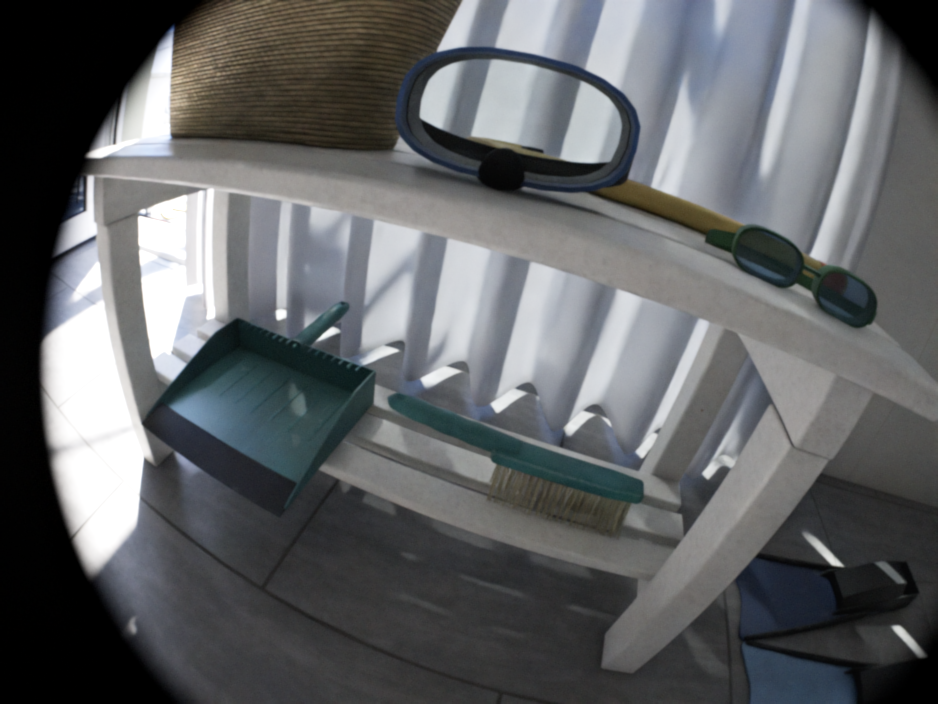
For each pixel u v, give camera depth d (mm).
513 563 554
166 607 313
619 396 842
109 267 311
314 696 316
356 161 264
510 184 251
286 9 237
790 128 576
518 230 216
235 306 596
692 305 217
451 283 776
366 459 459
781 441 270
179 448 367
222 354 514
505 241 220
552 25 589
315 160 246
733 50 526
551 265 223
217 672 285
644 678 432
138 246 350
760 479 282
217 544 422
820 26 451
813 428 245
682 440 535
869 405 827
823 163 502
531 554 575
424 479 460
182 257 1002
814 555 668
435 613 459
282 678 318
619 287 221
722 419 710
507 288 695
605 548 438
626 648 404
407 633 425
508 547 576
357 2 231
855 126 525
